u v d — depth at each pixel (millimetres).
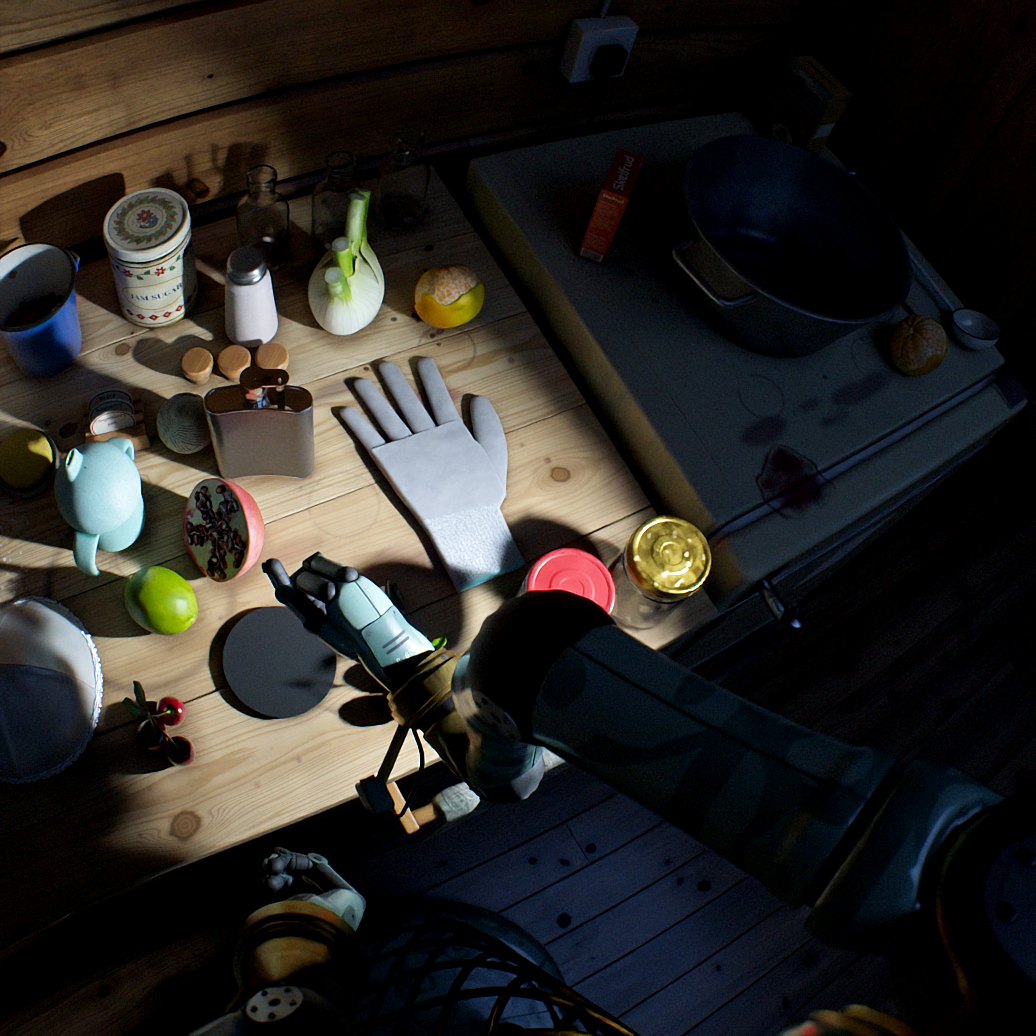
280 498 766
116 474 636
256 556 688
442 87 964
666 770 296
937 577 1830
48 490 712
